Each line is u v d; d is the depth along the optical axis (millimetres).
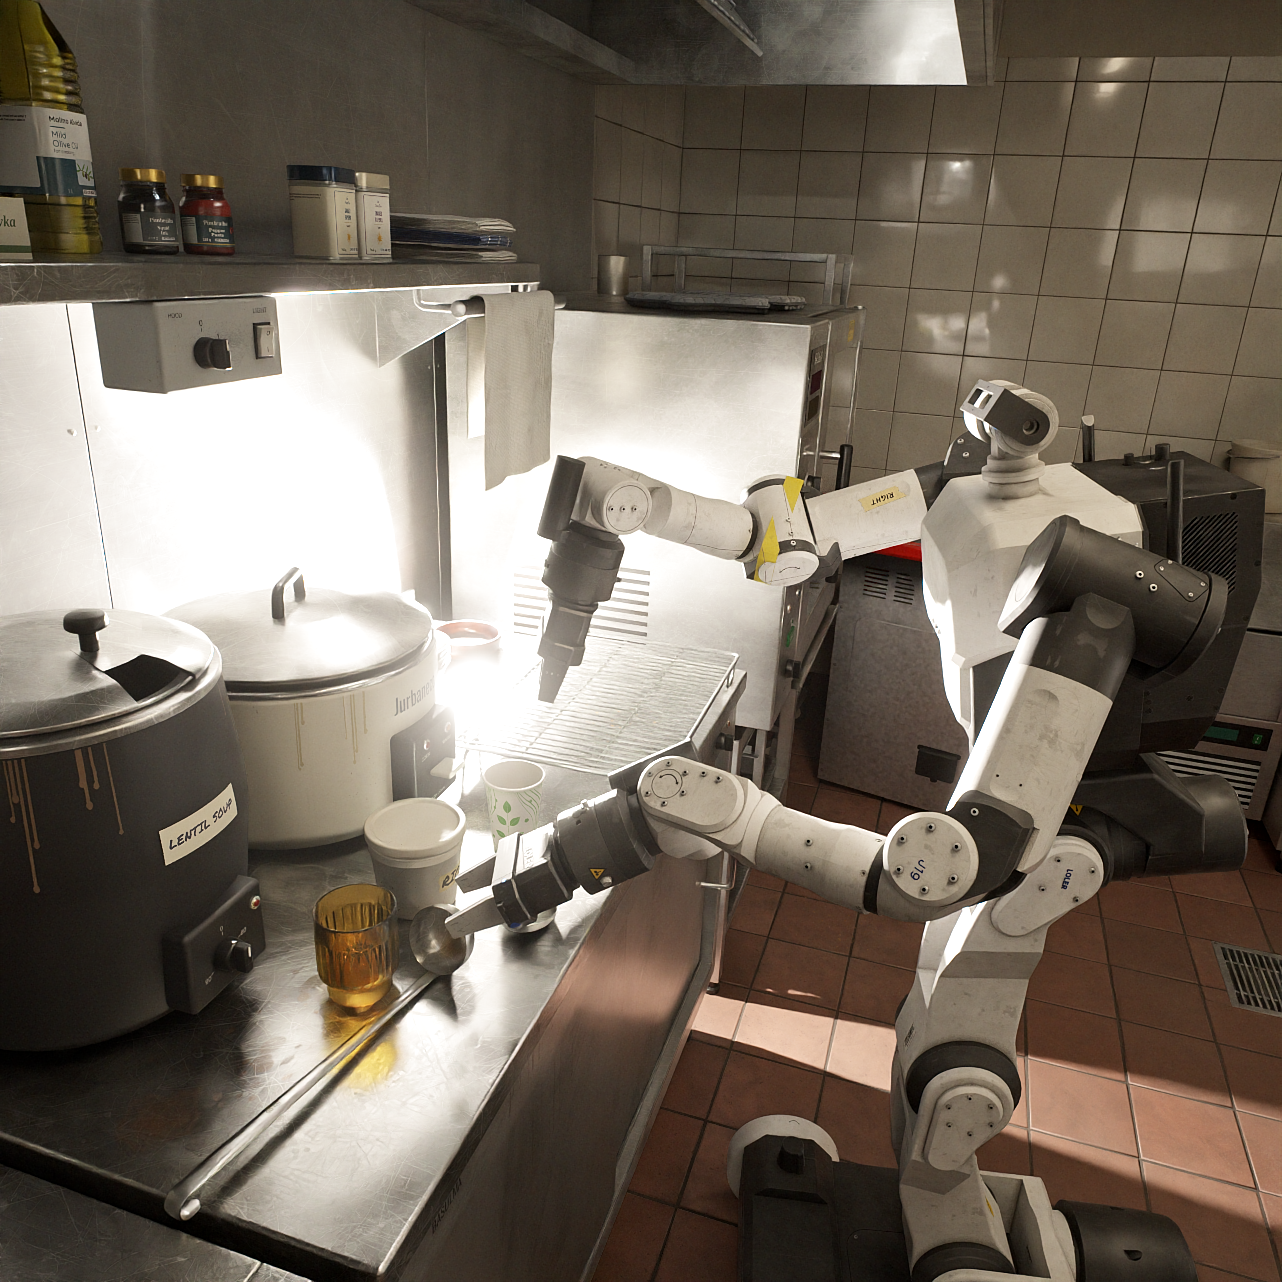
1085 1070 2196
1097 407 3323
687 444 1932
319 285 1217
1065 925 2676
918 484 1279
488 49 2110
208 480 1517
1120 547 863
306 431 1724
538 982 1096
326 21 1613
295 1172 862
